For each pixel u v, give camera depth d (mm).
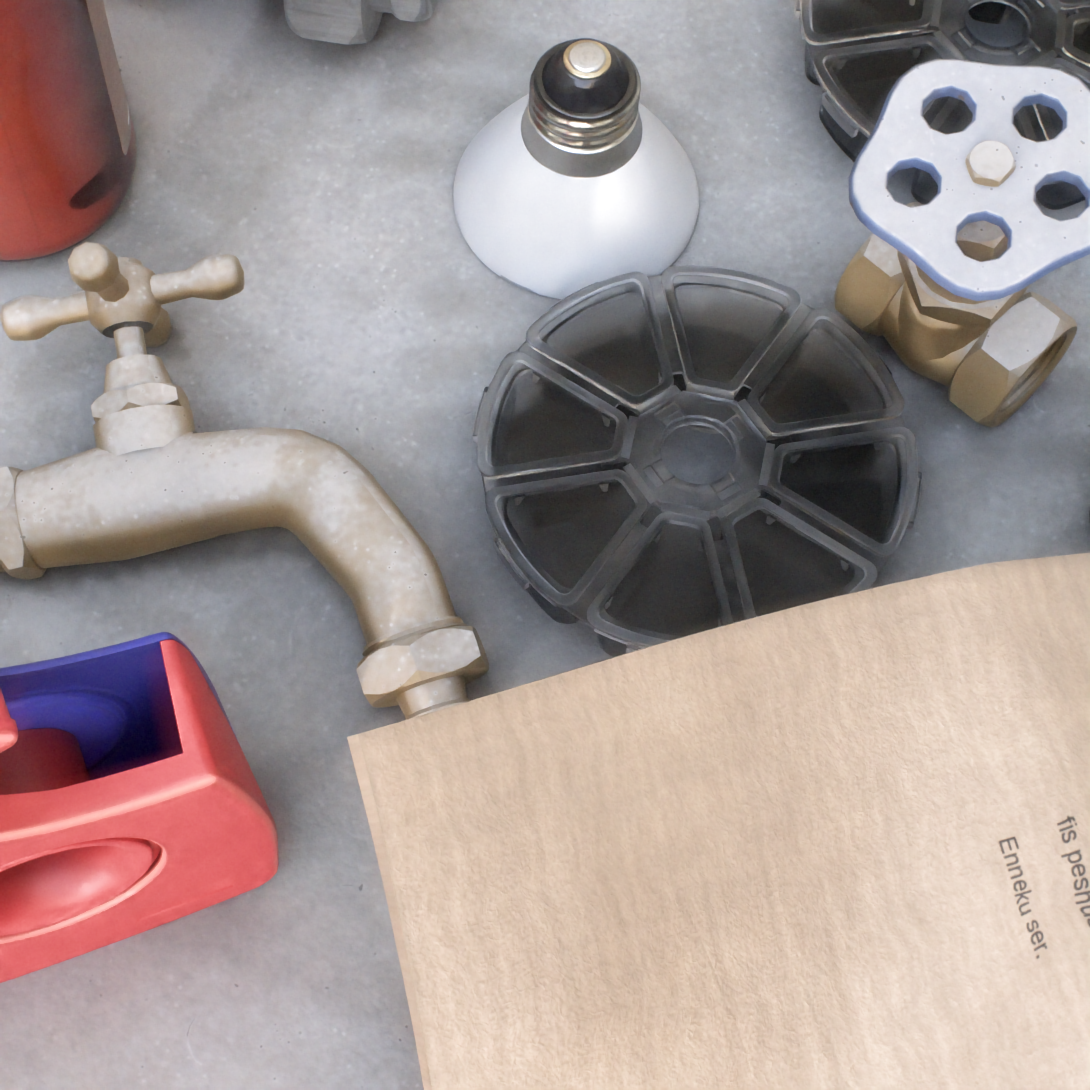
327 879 474
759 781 410
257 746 487
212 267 495
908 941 417
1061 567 447
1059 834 420
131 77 565
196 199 549
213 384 526
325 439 521
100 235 544
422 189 553
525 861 376
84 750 444
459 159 557
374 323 535
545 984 375
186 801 406
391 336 534
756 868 406
